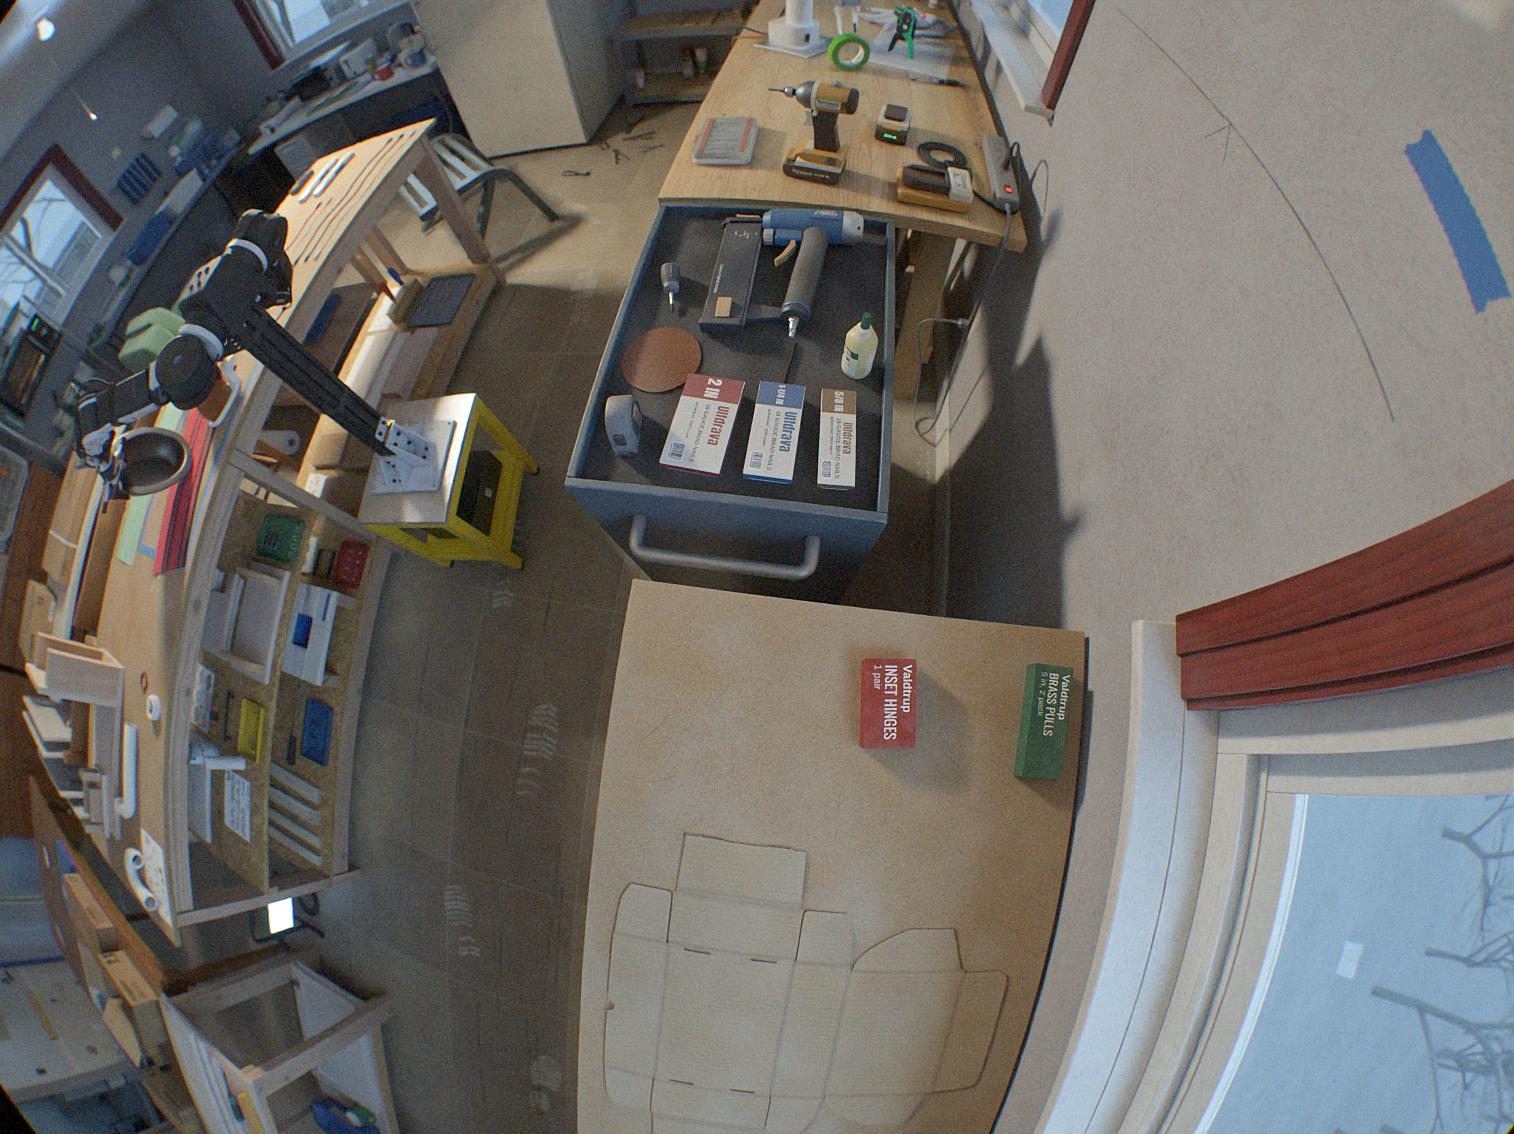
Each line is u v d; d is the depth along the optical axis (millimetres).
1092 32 523
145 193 1305
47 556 792
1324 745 275
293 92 1631
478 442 1727
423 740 1437
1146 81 432
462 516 1380
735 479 718
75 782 690
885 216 906
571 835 1369
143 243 1345
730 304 761
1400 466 194
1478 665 113
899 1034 517
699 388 728
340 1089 838
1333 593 252
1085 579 707
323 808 1200
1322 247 239
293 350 713
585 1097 480
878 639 675
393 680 1490
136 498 766
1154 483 549
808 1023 527
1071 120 684
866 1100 482
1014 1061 491
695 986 544
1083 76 600
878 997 536
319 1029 928
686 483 717
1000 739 636
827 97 731
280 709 1285
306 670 1220
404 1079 1028
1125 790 431
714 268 829
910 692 627
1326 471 276
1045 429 892
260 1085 427
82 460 417
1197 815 405
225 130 1792
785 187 919
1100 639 643
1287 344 311
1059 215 796
